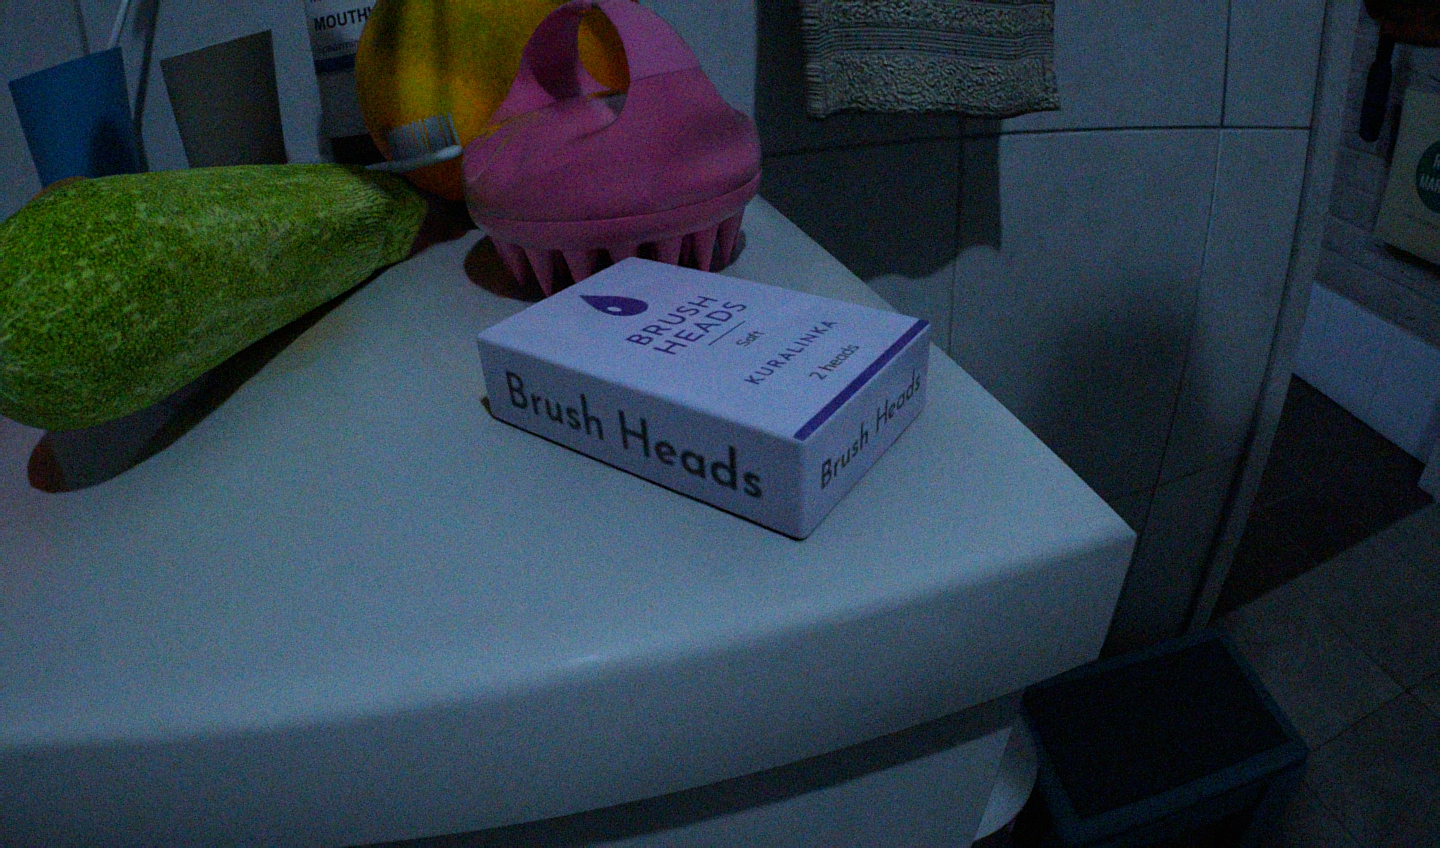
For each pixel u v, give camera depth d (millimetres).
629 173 203
